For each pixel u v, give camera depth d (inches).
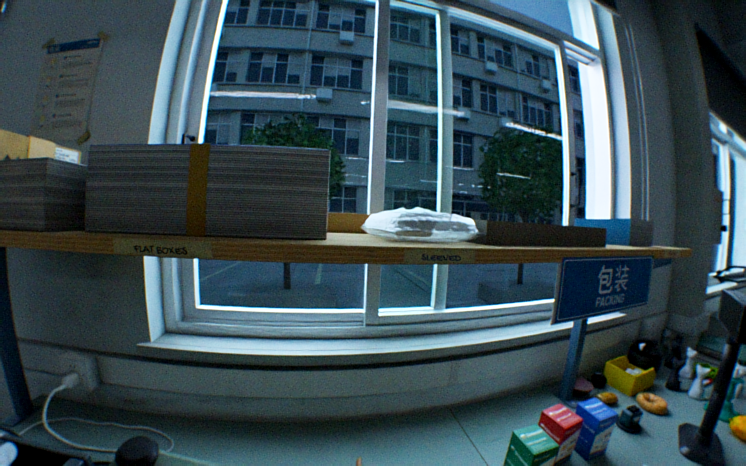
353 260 9.08
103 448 13.46
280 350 21.75
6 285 13.29
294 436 19.55
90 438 13.86
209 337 22.31
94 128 17.46
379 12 24.73
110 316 18.53
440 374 23.72
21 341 15.70
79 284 17.78
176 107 21.17
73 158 12.47
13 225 6.80
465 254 9.88
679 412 17.39
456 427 21.25
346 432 20.63
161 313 21.40
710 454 11.39
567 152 30.42
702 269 28.84
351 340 24.88
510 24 27.93
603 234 13.08
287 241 9.47
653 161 30.84
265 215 10.23
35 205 6.96
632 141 29.50
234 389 20.11
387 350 23.03
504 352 25.14
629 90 29.27
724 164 45.19
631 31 26.92
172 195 9.30
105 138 17.77
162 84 19.24
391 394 23.91
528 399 24.48
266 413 21.67
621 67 28.85
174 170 9.27
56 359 16.49
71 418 14.78
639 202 30.19
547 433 16.27
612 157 31.80
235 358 20.17
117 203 8.73
